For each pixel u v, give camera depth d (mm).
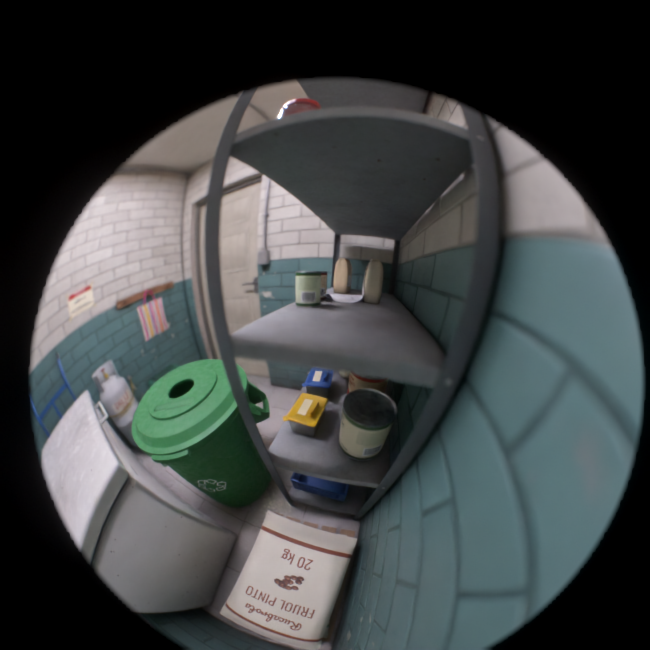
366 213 444
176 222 715
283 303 1253
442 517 178
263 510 796
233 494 653
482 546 81
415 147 70
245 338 272
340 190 279
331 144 93
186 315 1391
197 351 1691
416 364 229
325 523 779
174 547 220
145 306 814
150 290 826
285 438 576
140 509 166
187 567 222
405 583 161
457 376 219
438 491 219
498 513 88
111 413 524
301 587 303
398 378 244
